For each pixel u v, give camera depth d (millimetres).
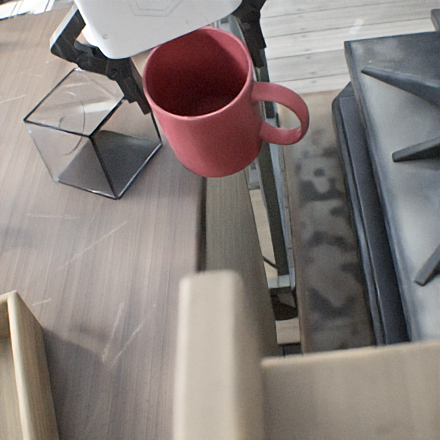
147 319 463
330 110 943
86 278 500
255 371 107
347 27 2236
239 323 96
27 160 613
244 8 418
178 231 515
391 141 631
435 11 774
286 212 1705
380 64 717
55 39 413
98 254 514
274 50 2212
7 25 818
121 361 443
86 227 537
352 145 778
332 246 776
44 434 381
